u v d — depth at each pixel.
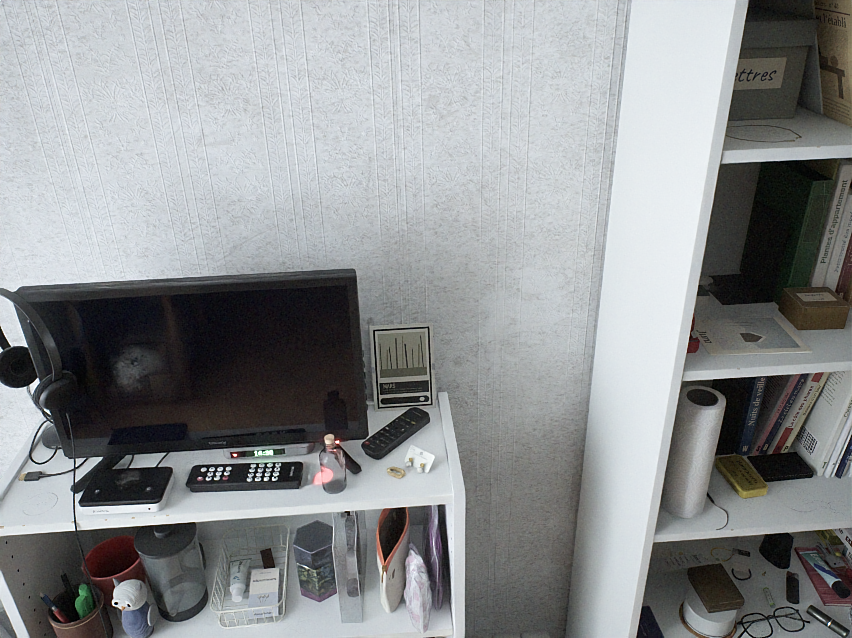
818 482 1.258
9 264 1.224
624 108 1.134
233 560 1.443
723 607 1.327
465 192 1.222
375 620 1.309
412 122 1.159
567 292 1.329
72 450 1.162
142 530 1.281
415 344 1.299
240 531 1.492
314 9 1.069
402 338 1.295
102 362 1.088
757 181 1.222
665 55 0.965
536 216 1.253
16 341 1.294
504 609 1.732
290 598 1.357
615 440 1.277
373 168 1.190
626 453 1.221
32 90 1.094
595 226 1.270
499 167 1.206
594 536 1.449
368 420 1.305
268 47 1.089
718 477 1.276
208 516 1.111
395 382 1.314
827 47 0.931
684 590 1.441
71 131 1.127
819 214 1.087
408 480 1.159
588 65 1.137
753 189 1.228
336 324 1.086
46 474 1.186
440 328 1.346
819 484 1.254
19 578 1.182
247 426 1.164
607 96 1.162
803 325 1.097
